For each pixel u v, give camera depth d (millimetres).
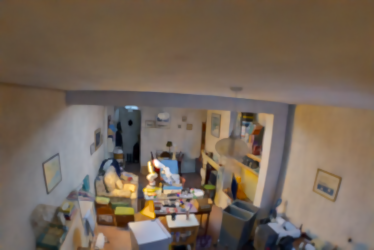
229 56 477
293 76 615
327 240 1713
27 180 1239
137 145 7743
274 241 1451
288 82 768
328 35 221
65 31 288
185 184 5958
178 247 2753
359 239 1208
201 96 2592
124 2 210
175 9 235
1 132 913
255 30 280
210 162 5267
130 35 347
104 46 416
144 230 2282
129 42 394
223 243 2854
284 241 1367
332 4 138
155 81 1201
